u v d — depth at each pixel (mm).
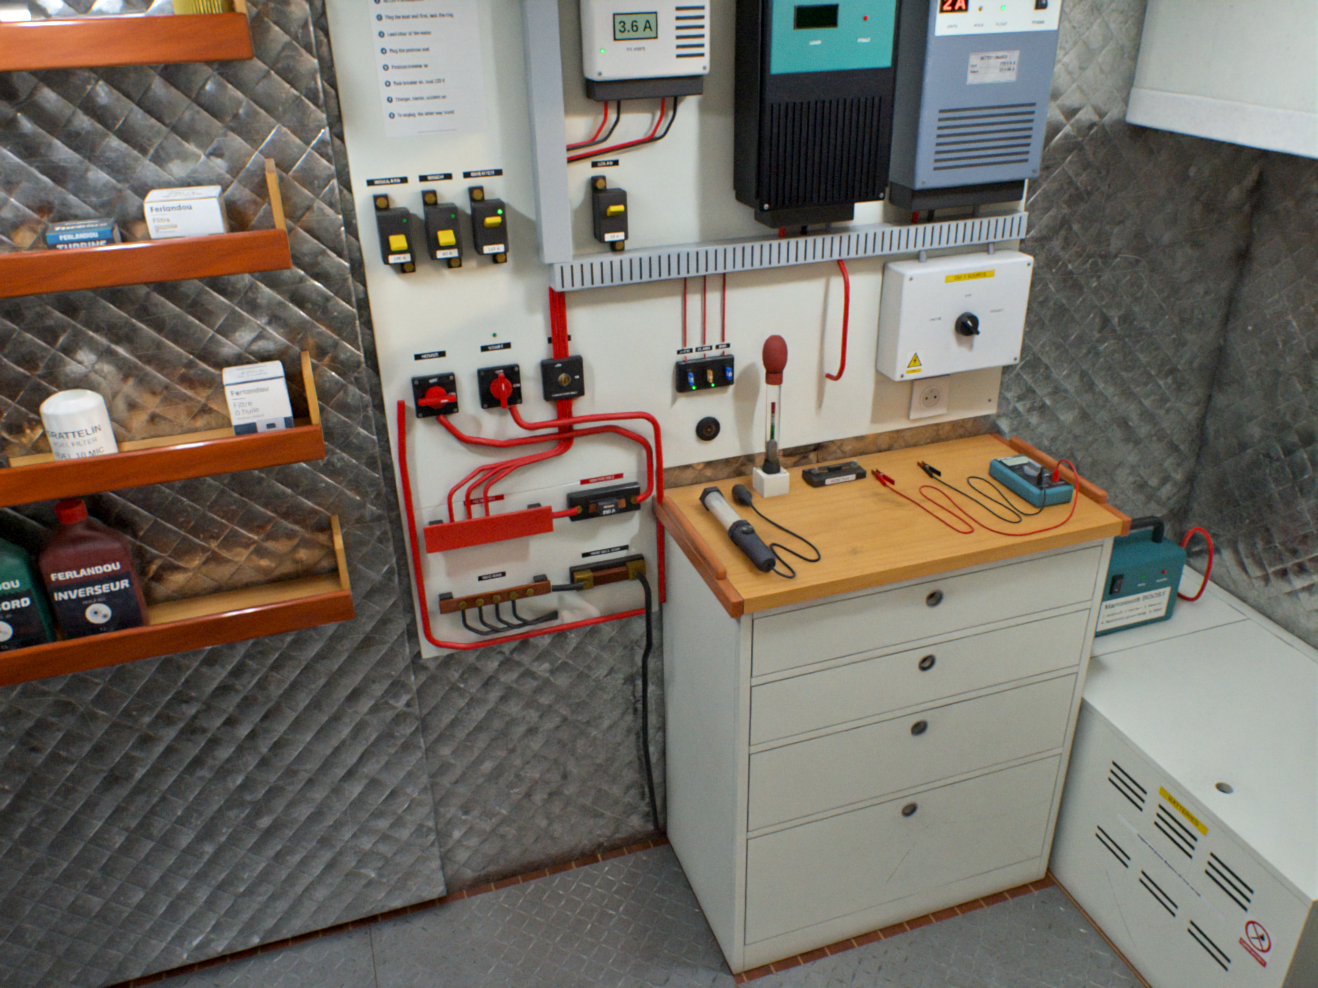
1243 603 2306
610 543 1953
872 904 2072
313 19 1452
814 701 1783
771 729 1779
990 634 1850
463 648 1927
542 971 2042
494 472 1793
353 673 1888
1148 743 1914
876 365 1967
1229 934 1773
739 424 1932
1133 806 1949
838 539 1781
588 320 1751
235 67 1425
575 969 2045
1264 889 1683
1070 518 1828
